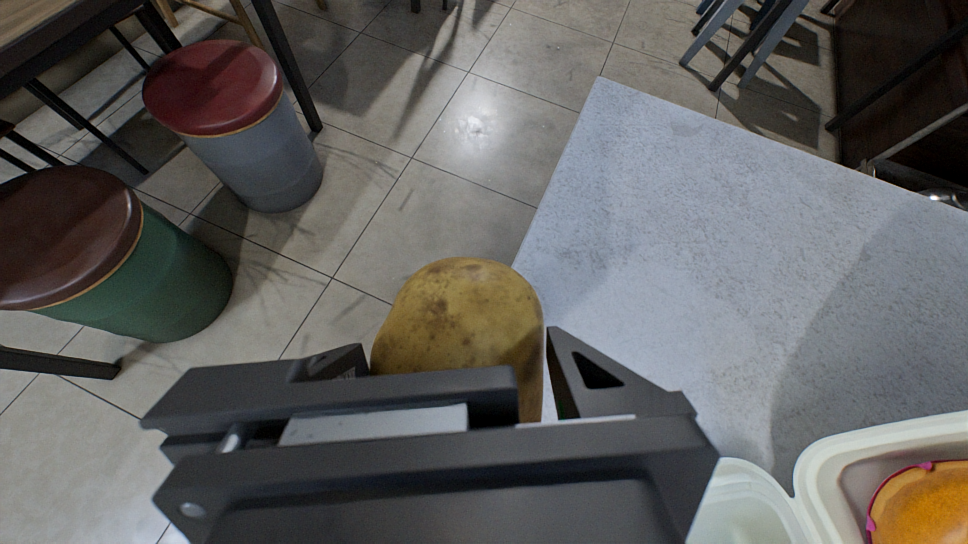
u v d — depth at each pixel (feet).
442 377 0.265
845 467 0.698
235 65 3.165
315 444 0.224
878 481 0.676
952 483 0.560
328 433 0.240
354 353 0.422
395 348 0.440
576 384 0.351
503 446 0.211
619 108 1.110
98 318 2.695
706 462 0.206
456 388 0.254
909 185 4.318
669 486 0.217
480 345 0.413
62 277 2.286
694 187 0.999
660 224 0.937
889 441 0.614
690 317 0.832
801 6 4.838
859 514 0.681
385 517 0.193
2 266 2.266
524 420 0.436
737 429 0.735
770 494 0.630
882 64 5.343
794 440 0.734
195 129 2.915
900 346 0.842
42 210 2.444
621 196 0.966
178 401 0.268
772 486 0.640
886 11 5.711
